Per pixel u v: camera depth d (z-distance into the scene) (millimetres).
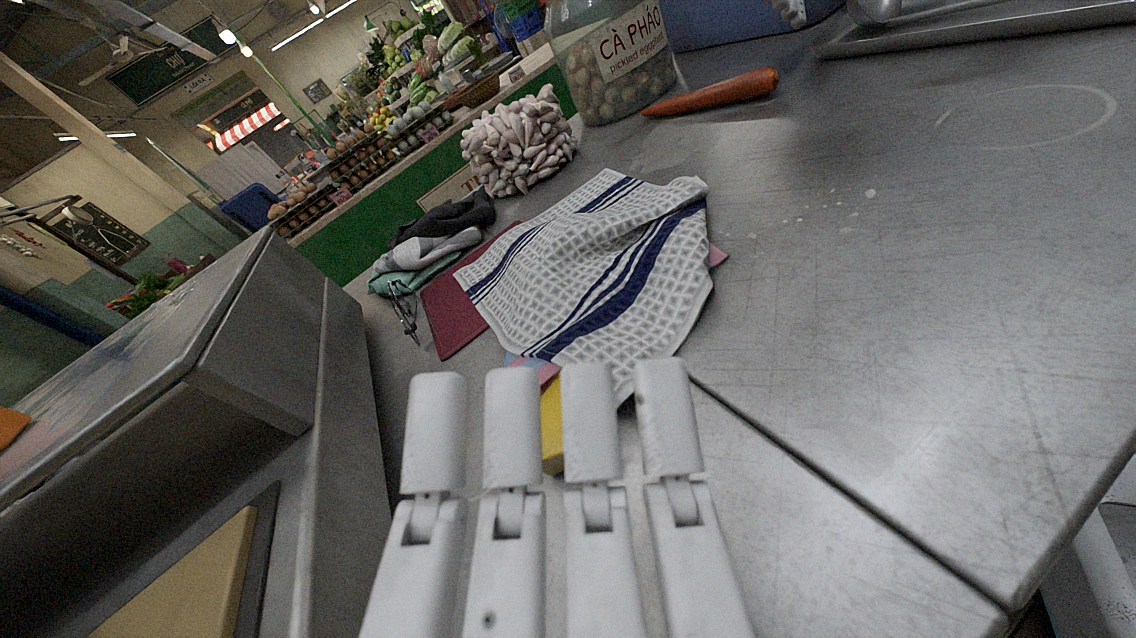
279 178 6842
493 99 1703
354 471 216
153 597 163
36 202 4410
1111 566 393
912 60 318
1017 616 622
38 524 309
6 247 4432
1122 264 152
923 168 233
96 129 4457
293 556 153
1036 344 147
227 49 7391
